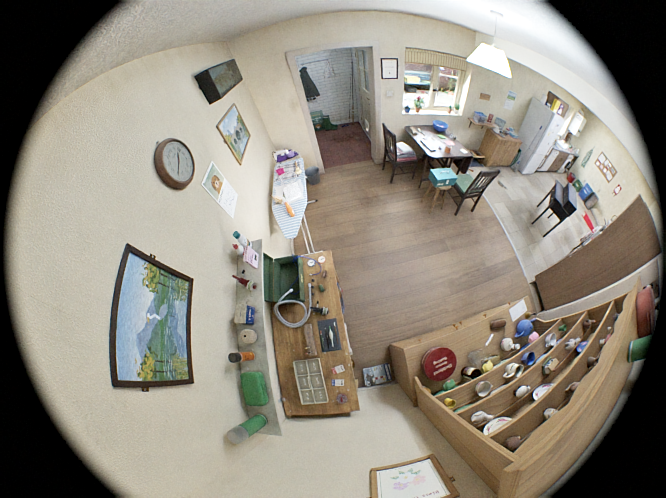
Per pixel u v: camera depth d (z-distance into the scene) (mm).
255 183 1634
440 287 2025
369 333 1942
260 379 740
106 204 279
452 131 2472
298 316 1361
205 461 278
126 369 235
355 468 408
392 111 2181
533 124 1666
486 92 1630
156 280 477
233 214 1159
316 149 2663
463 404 584
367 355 1835
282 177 1968
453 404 577
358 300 2128
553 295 1249
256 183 1659
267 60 1307
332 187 2964
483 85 1530
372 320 2002
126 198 365
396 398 1168
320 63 2494
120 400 157
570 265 968
